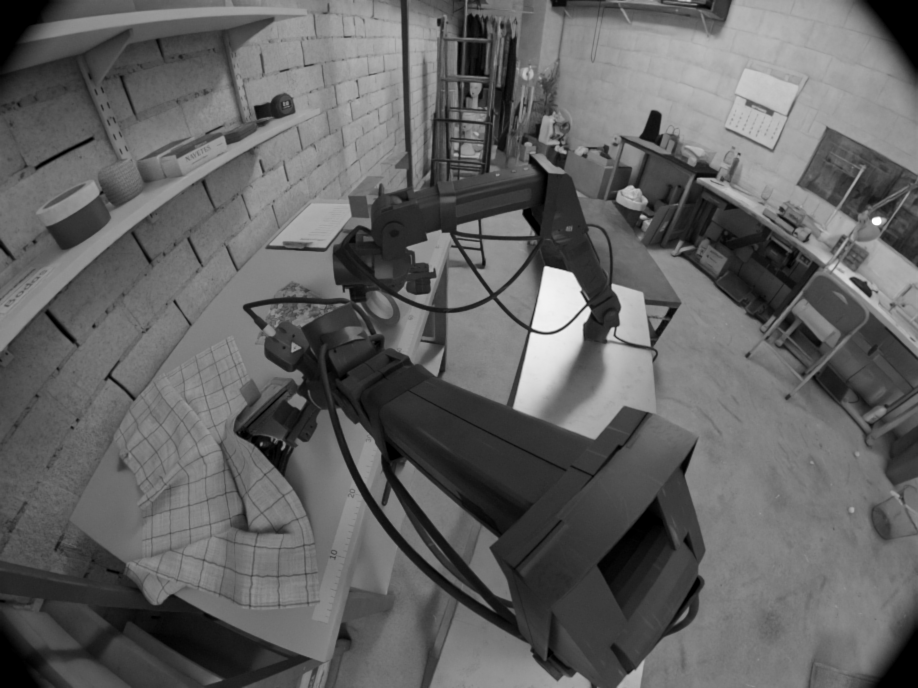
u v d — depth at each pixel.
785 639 0.792
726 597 0.969
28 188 0.279
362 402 0.257
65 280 0.288
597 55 2.853
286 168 1.032
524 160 3.982
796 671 0.691
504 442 0.151
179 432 0.511
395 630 0.960
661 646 0.883
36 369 0.345
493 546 0.099
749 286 2.265
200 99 0.583
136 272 0.553
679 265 2.574
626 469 0.108
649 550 0.125
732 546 1.112
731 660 0.793
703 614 0.940
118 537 0.372
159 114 0.491
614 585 0.117
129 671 0.257
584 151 3.264
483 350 1.841
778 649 0.773
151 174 0.466
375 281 0.420
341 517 0.457
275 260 0.885
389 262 0.464
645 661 0.854
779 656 0.753
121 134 0.412
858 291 1.302
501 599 0.255
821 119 1.363
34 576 0.184
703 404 1.631
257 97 0.775
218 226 0.787
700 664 0.809
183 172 0.468
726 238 2.419
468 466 0.145
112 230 0.349
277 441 0.473
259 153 0.872
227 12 0.397
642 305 0.829
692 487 1.319
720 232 2.458
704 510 1.240
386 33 1.456
